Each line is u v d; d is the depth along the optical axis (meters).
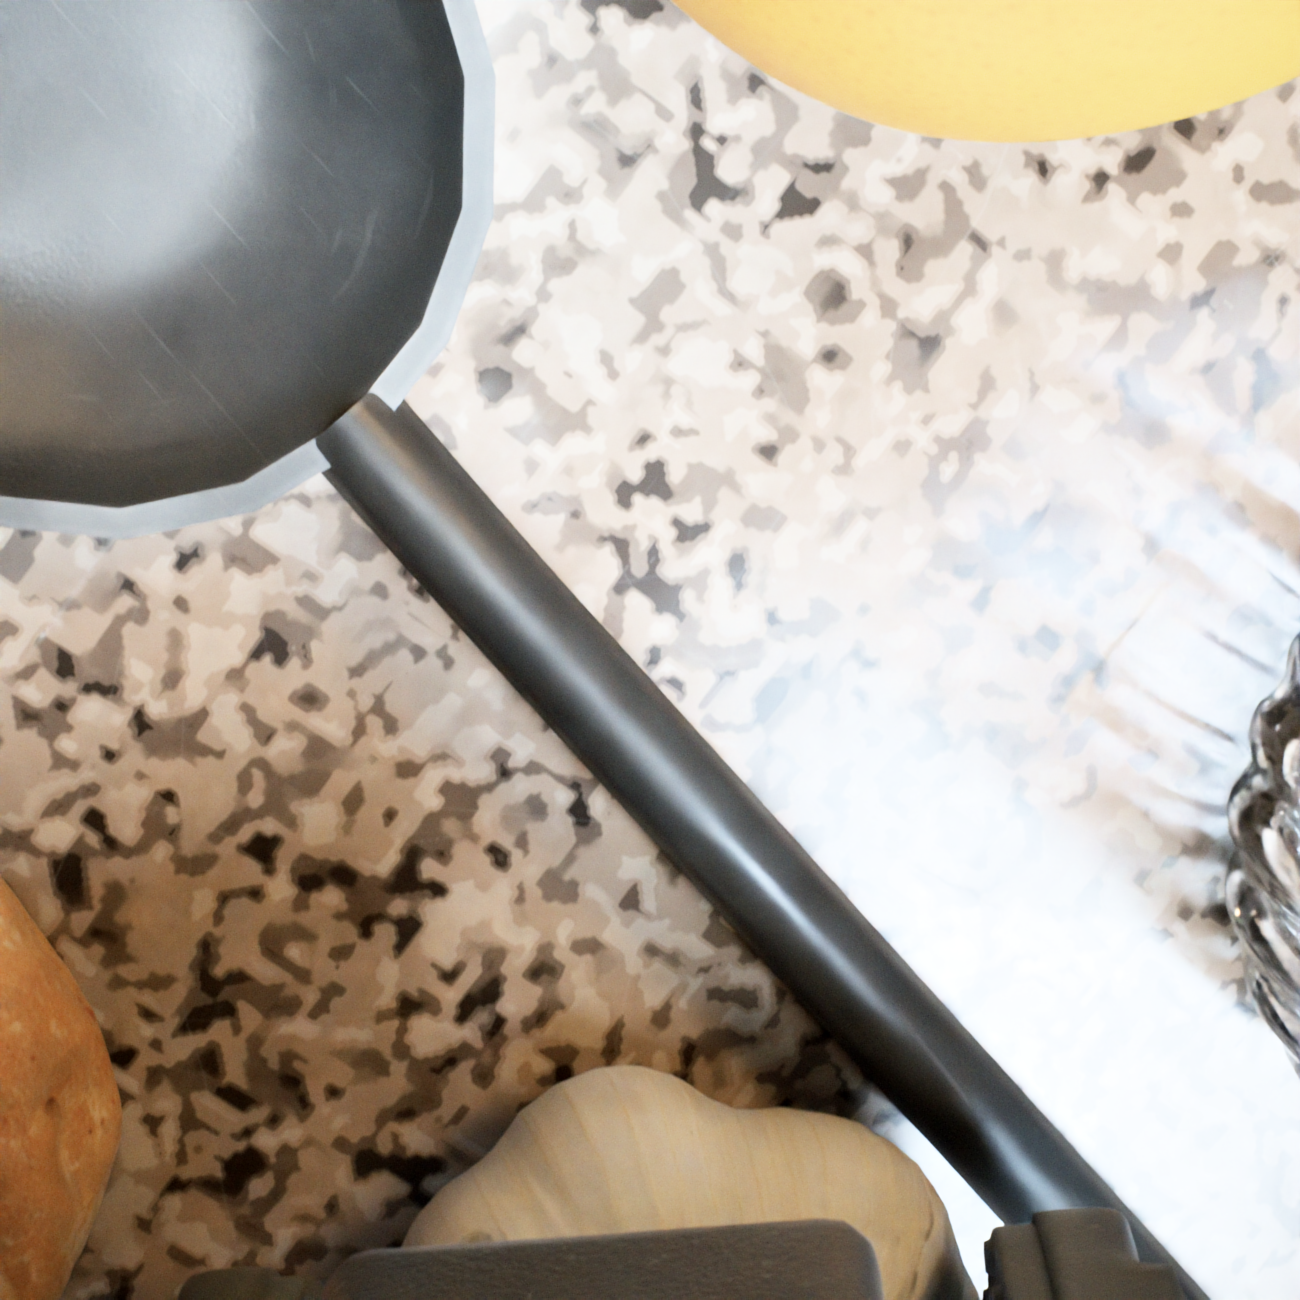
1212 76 0.207
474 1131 0.275
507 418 0.258
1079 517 0.271
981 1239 0.289
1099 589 0.273
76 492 0.241
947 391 0.265
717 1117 0.256
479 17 0.248
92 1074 0.249
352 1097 0.271
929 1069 0.266
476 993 0.271
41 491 0.240
